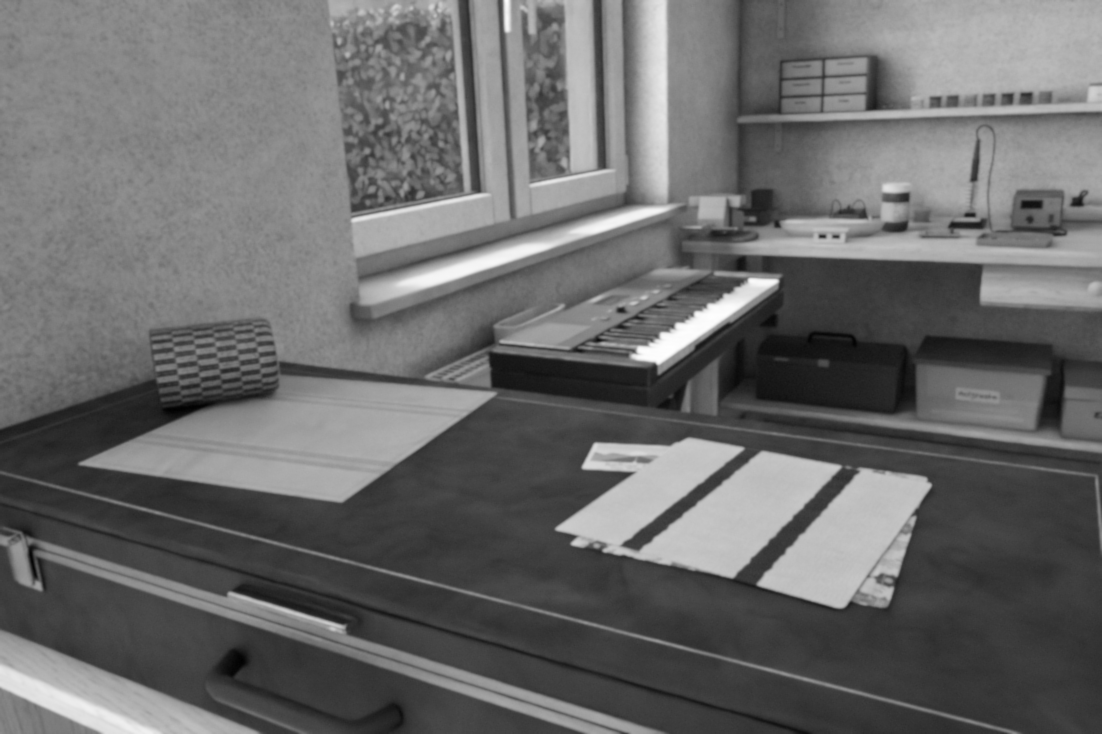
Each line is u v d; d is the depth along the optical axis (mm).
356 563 582
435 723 542
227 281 1172
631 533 601
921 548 567
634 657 470
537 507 652
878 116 2627
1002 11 2546
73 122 969
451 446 779
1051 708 417
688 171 2607
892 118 2756
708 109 2706
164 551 633
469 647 511
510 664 499
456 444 783
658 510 633
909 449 724
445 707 534
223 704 646
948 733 404
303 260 1288
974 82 2625
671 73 2425
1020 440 2468
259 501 685
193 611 633
